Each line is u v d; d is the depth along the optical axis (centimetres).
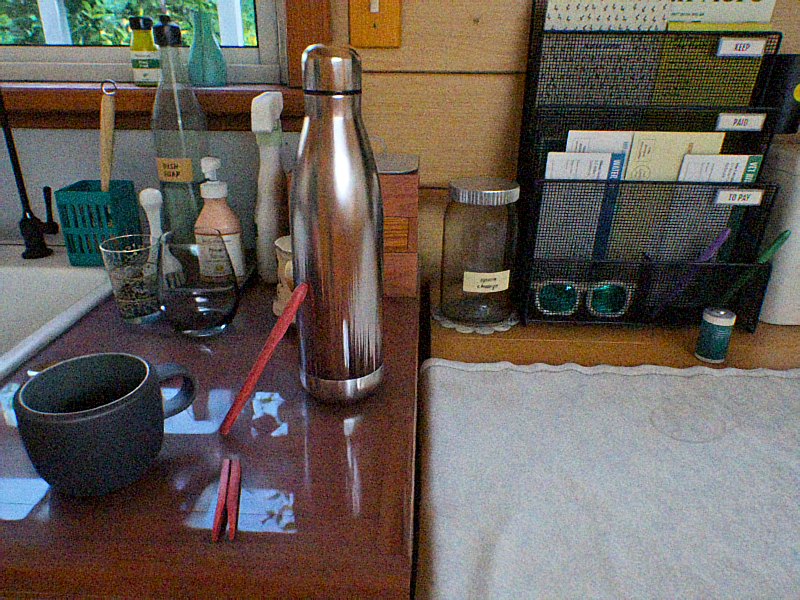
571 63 75.1
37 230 84.8
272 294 76.4
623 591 38.4
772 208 72.2
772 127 72.0
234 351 62.0
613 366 65.6
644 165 70.9
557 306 76.8
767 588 38.9
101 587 36.4
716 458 51.6
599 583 39.4
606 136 69.6
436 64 81.7
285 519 40.0
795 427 56.0
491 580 38.9
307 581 35.7
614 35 73.1
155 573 36.1
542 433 54.6
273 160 75.6
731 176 70.8
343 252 46.4
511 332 75.6
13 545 37.8
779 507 46.1
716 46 73.1
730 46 71.7
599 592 38.7
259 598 36.1
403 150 86.7
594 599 38.0
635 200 72.7
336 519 40.1
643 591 38.8
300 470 44.7
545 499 46.8
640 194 72.4
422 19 79.5
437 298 85.7
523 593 38.3
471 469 50.0
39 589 36.8
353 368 50.8
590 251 76.5
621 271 77.8
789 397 60.8
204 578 35.9
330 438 48.4
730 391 61.7
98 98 81.1
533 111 82.1
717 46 73.1
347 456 46.2
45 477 40.1
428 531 43.8
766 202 77.6
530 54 79.1
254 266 82.1
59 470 39.1
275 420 50.6
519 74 82.0
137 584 36.2
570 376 63.8
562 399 60.1
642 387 62.2
